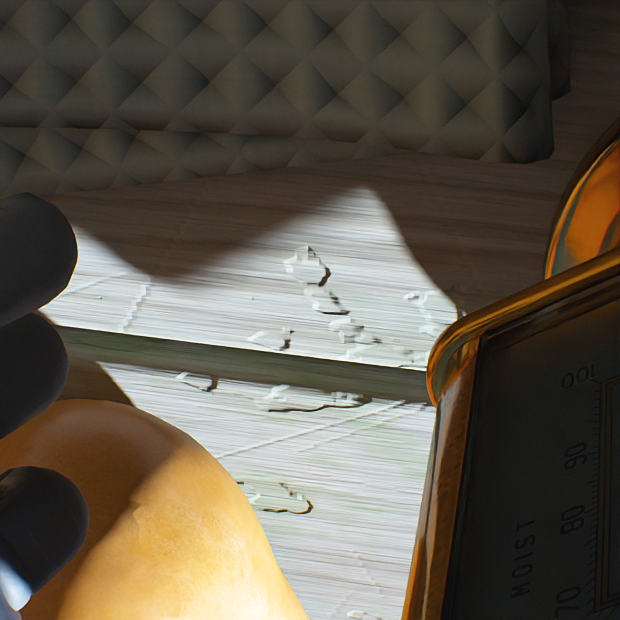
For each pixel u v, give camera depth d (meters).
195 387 0.242
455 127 0.183
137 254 0.227
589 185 0.199
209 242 0.223
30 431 0.218
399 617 0.267
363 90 0.186
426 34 0.178
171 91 0.194
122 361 0.242
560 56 0.187
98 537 0.202
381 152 0.198
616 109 0.197
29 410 0.144
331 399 0.238
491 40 0.174
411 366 0.231
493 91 0.178
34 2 0.189
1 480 0.153
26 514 0.145
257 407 0.242
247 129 0.195
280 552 0.262
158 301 0.232
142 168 0.206
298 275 0.224
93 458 0.211
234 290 0.227
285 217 0.218
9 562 0.142
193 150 0.203
